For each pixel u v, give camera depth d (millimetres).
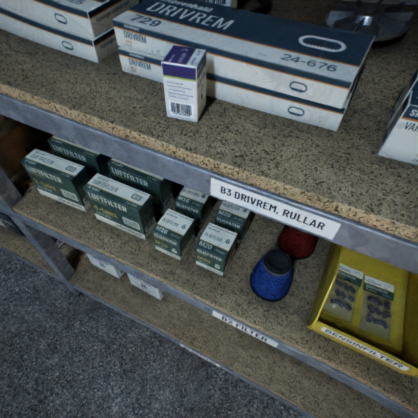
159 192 648
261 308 579
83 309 1081
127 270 663
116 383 945
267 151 311
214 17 369
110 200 606
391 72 403
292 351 560
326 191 279
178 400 919
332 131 331
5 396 933
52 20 405
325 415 804
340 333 494
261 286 561
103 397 923
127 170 650
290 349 557
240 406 912
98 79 388
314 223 297
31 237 818
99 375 957
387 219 261
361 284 608
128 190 616
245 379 869
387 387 507
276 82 319
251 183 302
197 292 596
